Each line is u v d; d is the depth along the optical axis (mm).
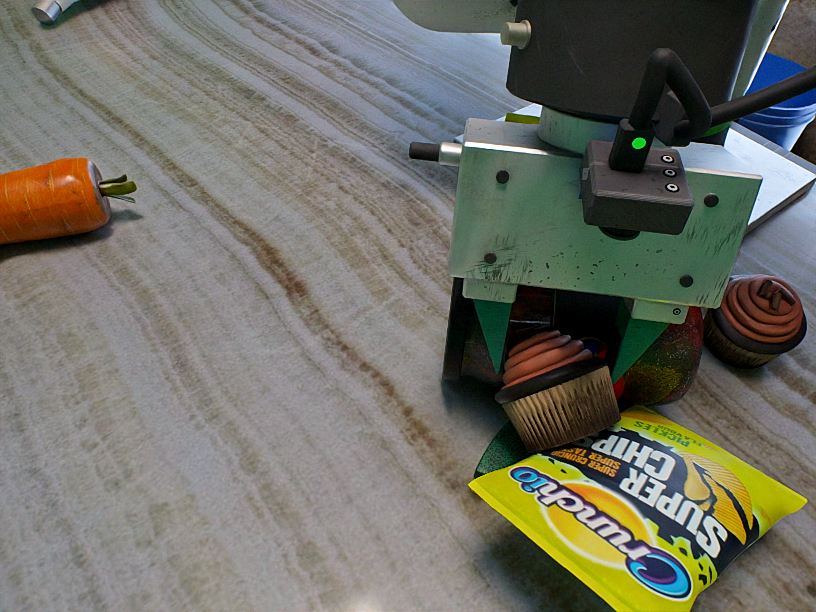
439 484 394
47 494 379
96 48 740
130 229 536
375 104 679
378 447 409
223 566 356
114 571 351
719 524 293
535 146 290
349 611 343
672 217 228
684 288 306
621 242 299
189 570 353
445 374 405
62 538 362
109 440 405
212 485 387
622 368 352
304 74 715
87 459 395
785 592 357
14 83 683
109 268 505
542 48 262
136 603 341
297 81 704
